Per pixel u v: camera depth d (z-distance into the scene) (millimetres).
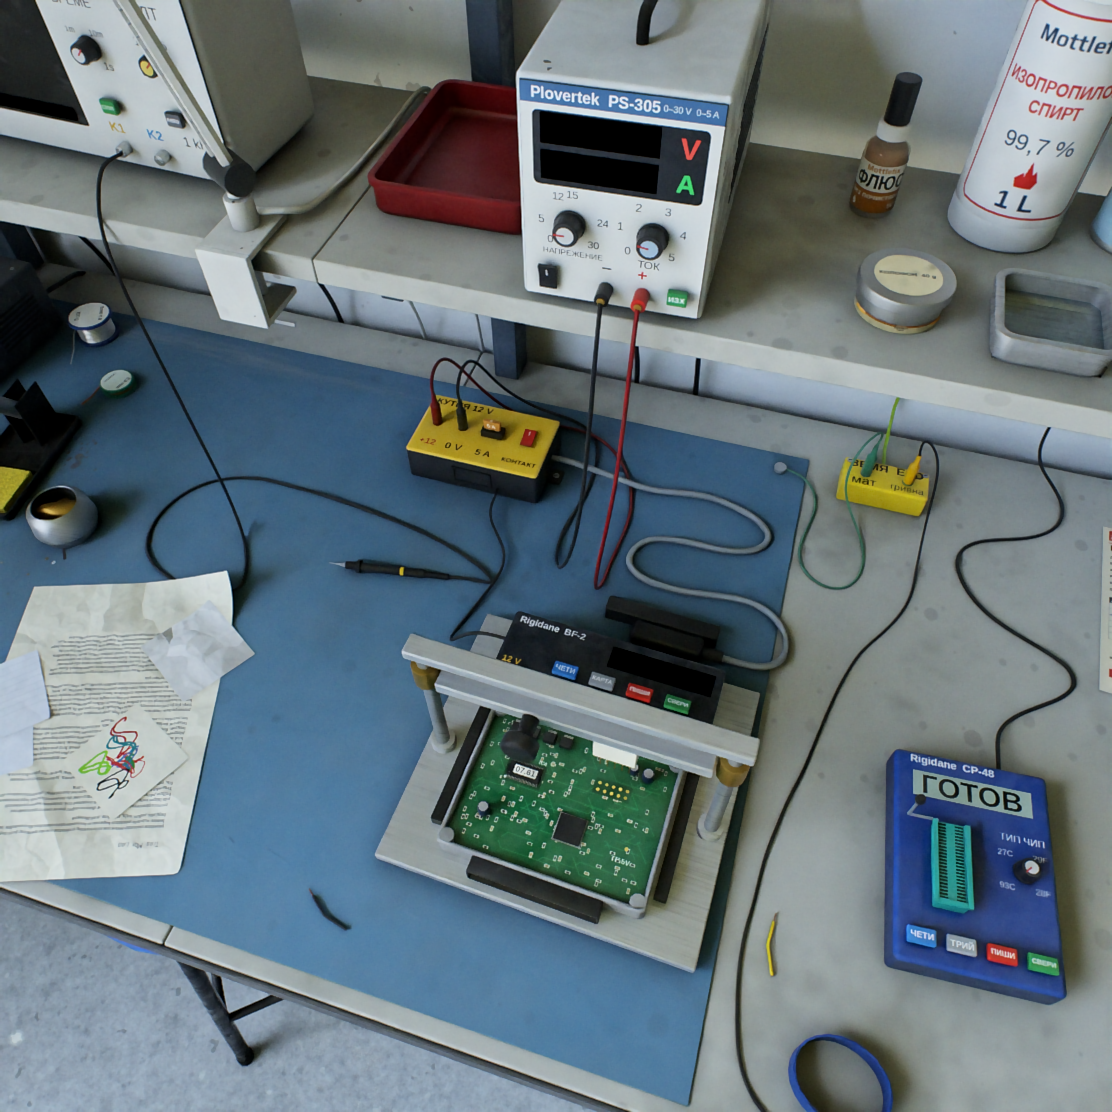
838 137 814
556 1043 658
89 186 739
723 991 680
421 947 698
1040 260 673
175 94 607
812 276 662
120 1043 1422
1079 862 738
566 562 845
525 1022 666
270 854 742
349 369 1103
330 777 783
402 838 735
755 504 970
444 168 748
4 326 1066
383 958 694
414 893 723
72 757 793
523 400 1041
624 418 673
